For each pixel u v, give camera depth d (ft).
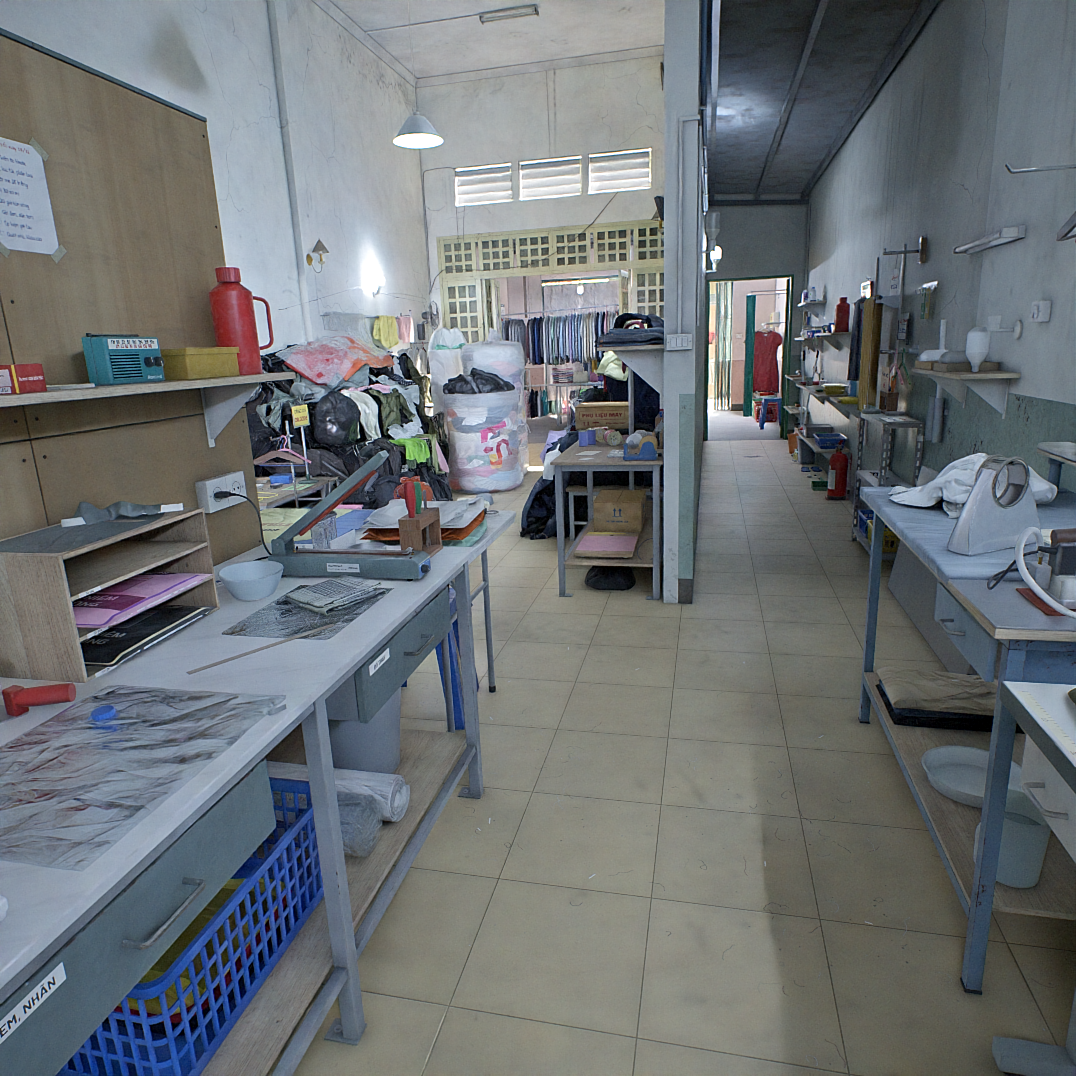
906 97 15.050
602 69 30.609
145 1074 4.107
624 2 25.841
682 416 12.196
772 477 24.172
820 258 26.521
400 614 5.404
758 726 8.792
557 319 39.638
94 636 4.908
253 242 21.205
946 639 10.216
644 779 7.834
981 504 5.573
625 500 15.318
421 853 6.838
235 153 20.342
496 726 9.071
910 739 7.134
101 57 15.842
